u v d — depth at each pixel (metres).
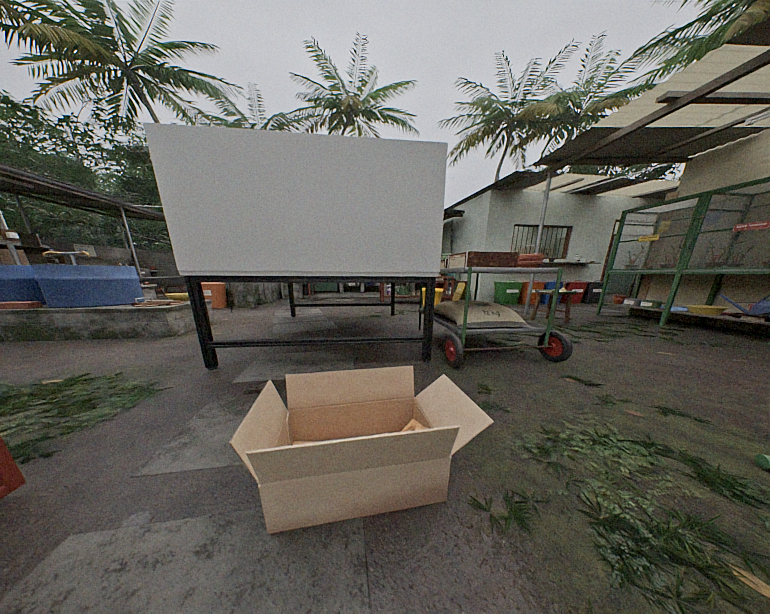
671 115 1.947
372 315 3.240
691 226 2.406
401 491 0.562
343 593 0.425
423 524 0.544
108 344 1.892
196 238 1.183
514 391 1.165
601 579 0.448
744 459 0.742
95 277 2.016
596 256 4.930
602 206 4.647
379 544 0.504
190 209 1.146
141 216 6.279
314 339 1.413
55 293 1.946
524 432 0.862
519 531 0.531
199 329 1.323
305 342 1.421
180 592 0.425
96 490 0.626
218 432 0.851
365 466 0.517
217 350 1.759
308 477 0.501
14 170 3.039
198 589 0.429
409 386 0.824
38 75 11.099
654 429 0.884
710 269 2.365
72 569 0.457
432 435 0.498
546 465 0.714
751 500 0.606
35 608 0.404
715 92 1.649
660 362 1.563
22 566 0.463
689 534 0.524
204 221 1.167
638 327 2.584
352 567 0.462
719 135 2.350
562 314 3.430
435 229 1.295
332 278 1.325
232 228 1.188
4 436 0.822
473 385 1.226
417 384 1.233
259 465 0.448
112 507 0.581
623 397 1.113
